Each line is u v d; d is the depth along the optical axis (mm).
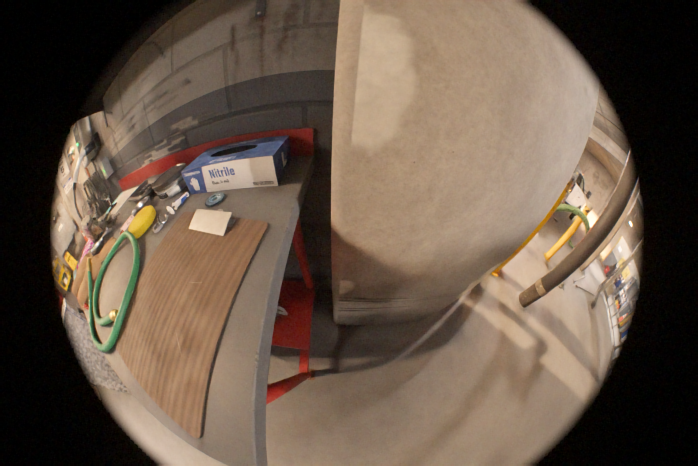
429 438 412
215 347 117
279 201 274
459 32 59
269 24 136
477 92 113
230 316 145
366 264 391
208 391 83
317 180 478
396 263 390
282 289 847
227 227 224
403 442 422
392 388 680
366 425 524
